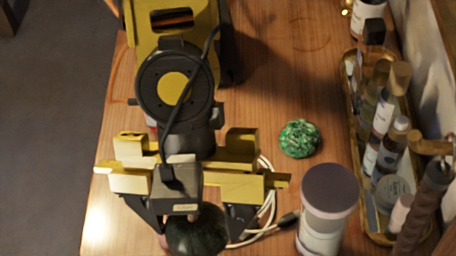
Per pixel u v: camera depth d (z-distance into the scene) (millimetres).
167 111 436
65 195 1658
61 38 2058
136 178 562
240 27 957
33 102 1881
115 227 745
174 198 463
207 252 584
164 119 438
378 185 737
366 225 723
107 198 772
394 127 708
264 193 532
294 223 735
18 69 1976
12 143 1782
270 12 976
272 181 532
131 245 728
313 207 581
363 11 863
